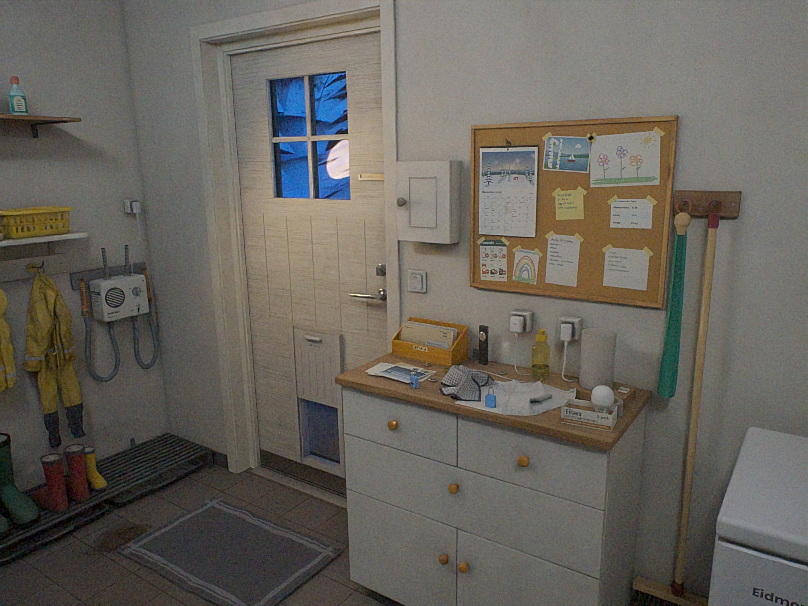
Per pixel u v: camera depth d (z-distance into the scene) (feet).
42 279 8.922
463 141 6.895
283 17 7.936
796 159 5.189
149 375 10.966
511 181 6.596
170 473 10.469
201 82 9.038
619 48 5.796
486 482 6.006
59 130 9.223
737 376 5.781
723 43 5.319
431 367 7.048
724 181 5.524
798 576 3.937
